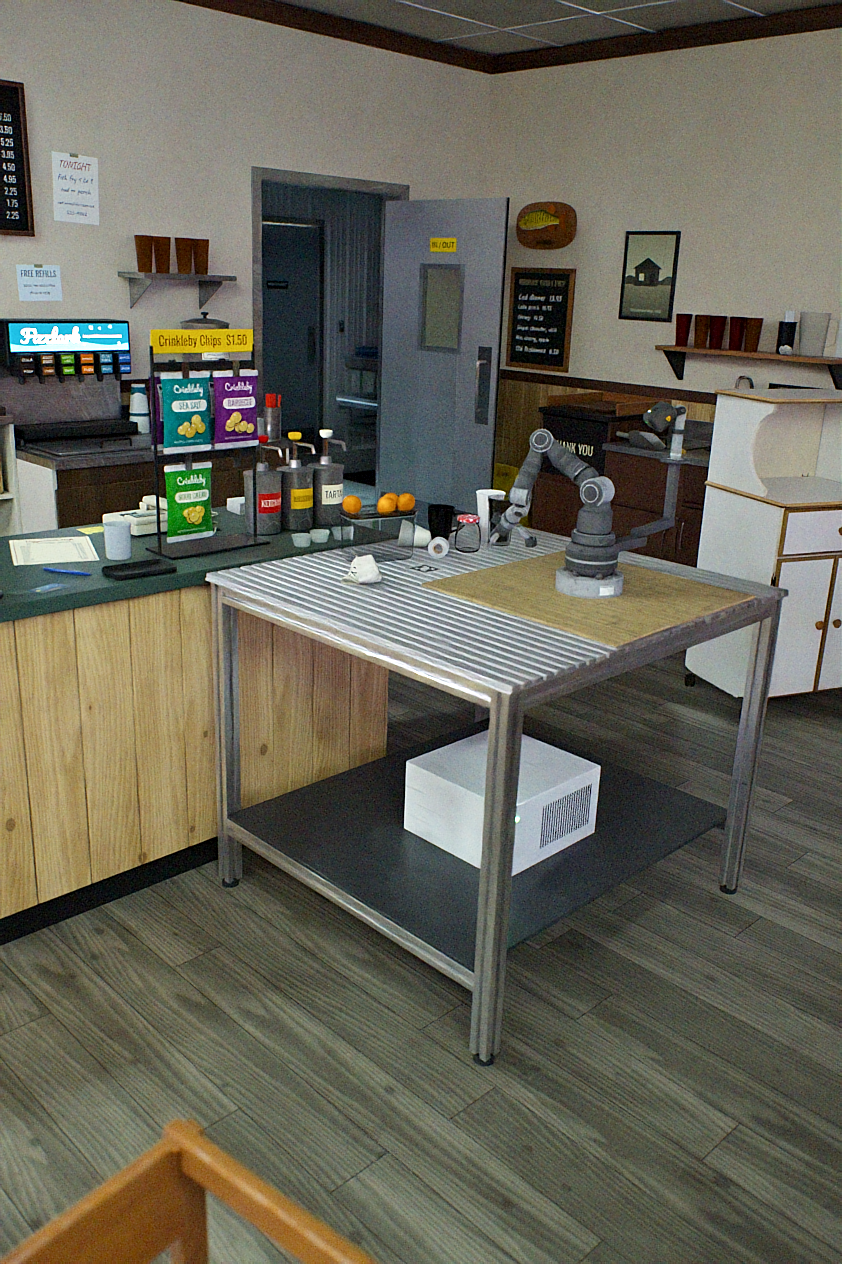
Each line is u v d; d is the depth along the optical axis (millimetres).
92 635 2677
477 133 6302
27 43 4441
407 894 2607
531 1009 2579
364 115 5709
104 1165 2083
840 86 4886
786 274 5236
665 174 5594
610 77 5712
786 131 5101
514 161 6266
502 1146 2167
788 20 4974
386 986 2642
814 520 4134
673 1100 2308
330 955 2753
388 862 2746
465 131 6233
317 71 5440
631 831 2952
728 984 2702
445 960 2398
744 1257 1940
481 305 5679
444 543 3005
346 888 2622
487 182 6438
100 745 2773
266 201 9360
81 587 2628
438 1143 2168
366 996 2602
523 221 6206
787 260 5219
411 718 4256
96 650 2695
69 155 4674
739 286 5422
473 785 2733
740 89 5220
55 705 2653
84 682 2694
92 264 4869
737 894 3107
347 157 5700
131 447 4591
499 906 2256
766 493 4171
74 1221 1091
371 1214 1998
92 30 4611
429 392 6081
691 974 2736
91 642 2680
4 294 4629
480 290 5664
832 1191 2090
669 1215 2021
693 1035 2512
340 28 5449
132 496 4592
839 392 4430
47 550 2949
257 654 3065
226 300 5402
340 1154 2131
